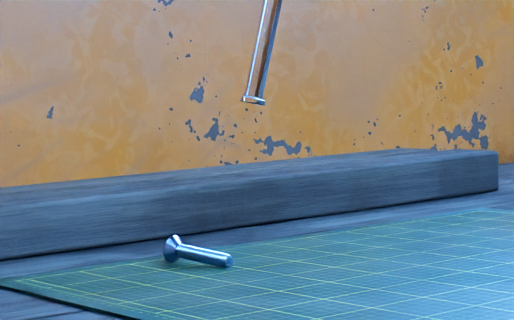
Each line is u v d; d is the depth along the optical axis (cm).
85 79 158.2
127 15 161.3
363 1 184.4
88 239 126.2
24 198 126.5
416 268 106.9
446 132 195.2
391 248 118.2
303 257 115.0
